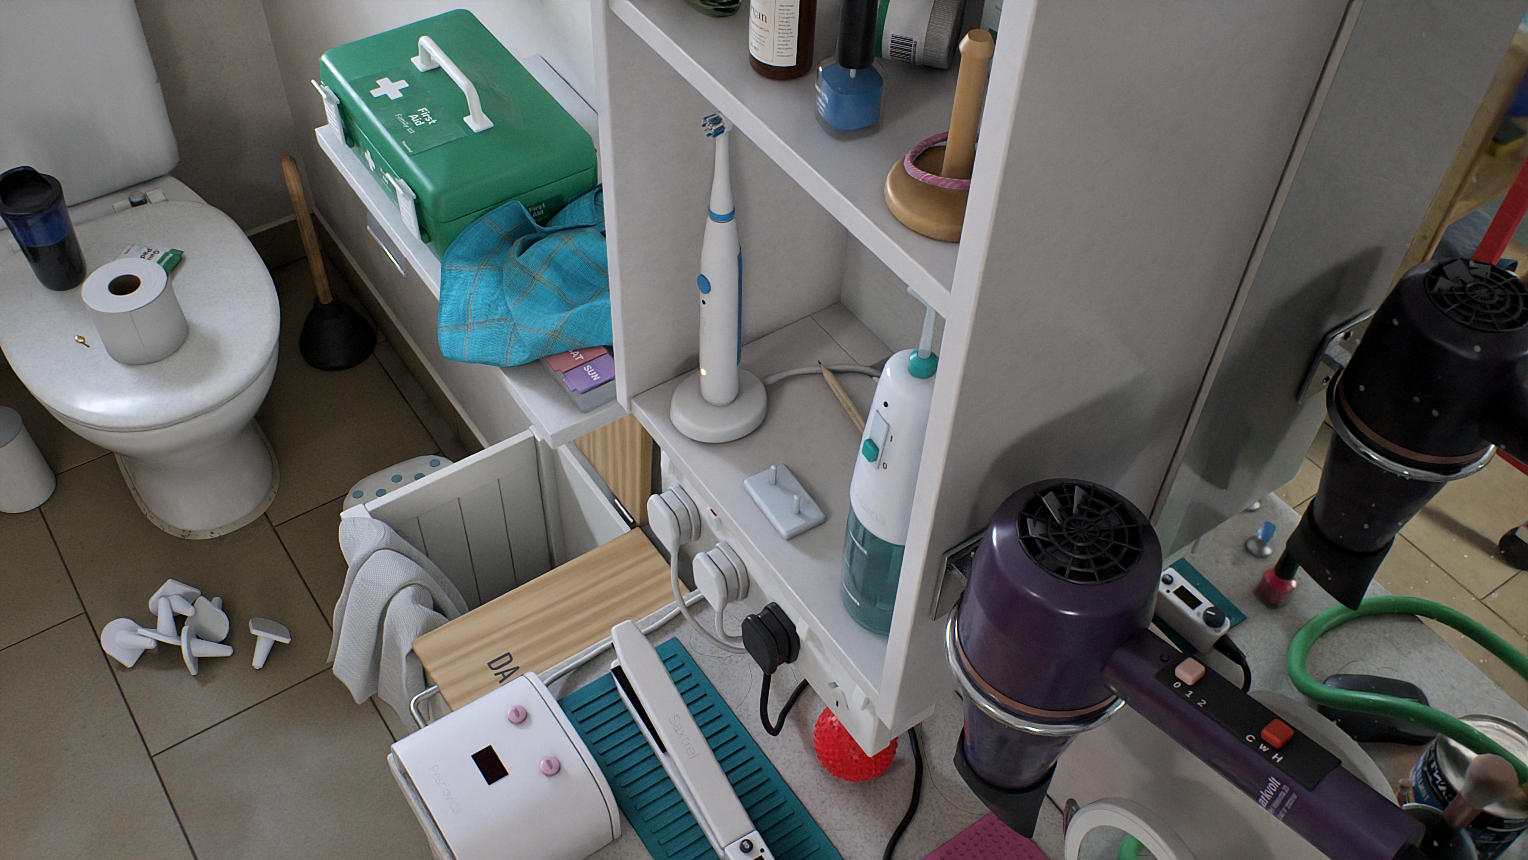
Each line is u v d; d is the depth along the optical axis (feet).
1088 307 2.151
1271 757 1.993
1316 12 1.977
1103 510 2.226
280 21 7.561
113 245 6.872
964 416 2.145
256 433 7.585
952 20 2.275
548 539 6.358
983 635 2.253
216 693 6.891
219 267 6.801
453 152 3.858
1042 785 2.630
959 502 2.332
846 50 2.143
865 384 3.403
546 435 3.597
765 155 3.072
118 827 6.417
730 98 2.315
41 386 6.270
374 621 5.274
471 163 3.829
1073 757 3.625
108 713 6.798
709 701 3.953
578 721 3.897
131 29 6.827
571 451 6.315
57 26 6.603
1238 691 2.085
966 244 1.907
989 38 1.931
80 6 6.603
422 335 7.833
